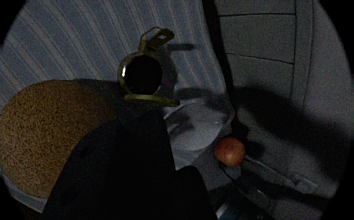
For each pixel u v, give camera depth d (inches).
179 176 2.57
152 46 7.42
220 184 20.20
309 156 16.18
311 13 7.85
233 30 13.42
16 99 4.37
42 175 4.50
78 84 5.73
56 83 5.16
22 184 4.46
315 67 10.21
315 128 13.41
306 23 8.49
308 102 12.45
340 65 8.55
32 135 4.22
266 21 10.69
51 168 4.57
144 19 7.38
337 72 9.03
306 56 9.87
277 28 10.42
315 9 7.76
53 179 4.71
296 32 9.39
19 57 5.06
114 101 7.99
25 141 4.12
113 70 7.42
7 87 5.10
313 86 11.23
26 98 4.41
